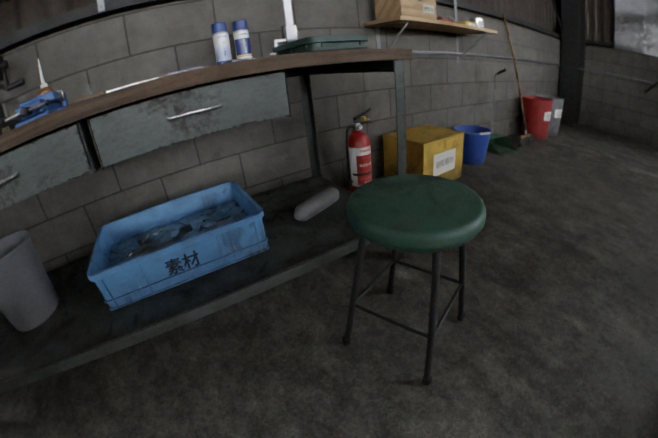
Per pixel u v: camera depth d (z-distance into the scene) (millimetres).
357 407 698
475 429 585
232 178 1523
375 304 1027
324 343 901
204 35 1164
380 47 1655
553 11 2802
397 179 778
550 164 2033
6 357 603
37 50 783
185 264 906
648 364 552
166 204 1160
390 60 906
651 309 713
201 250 920
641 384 513
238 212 1199
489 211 1493
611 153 2232
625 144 2515
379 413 675
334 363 831
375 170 2017
